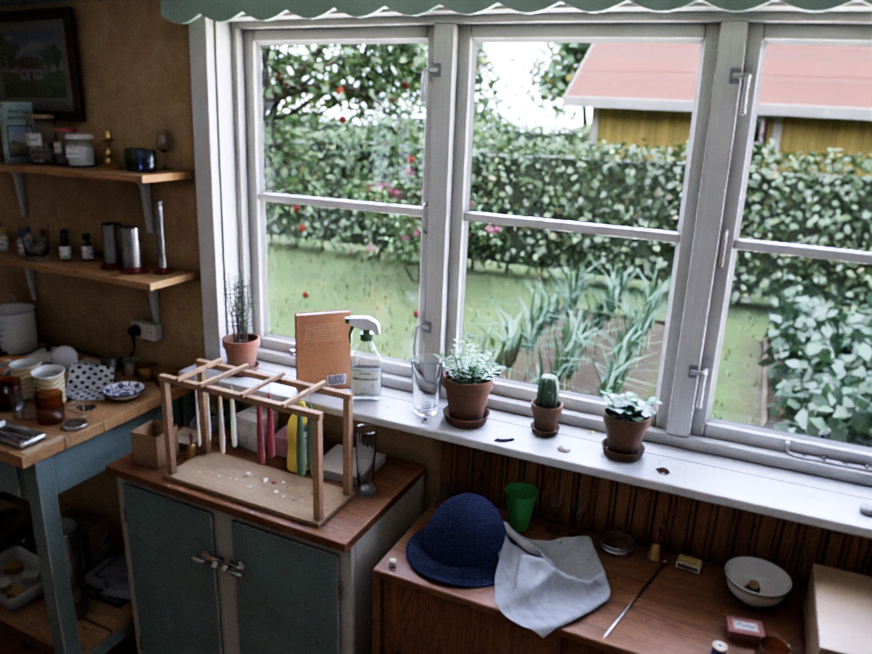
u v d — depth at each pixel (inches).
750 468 63.95
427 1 60.84
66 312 96.93
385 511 68.97
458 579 61.18
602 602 58.57
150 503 73.59
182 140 80.89
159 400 82.60
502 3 58.22
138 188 85.58
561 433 69.95
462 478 75.41
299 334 75.32
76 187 90.15
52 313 98.29
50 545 71.38
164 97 80.49
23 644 90.41
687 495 60.24
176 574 74.71
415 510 76.43
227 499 68.66
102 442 76.51
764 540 63.34
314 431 62.37
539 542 67.52
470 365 67.30
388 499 69.89
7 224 97.87
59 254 91.16
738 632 54.76
